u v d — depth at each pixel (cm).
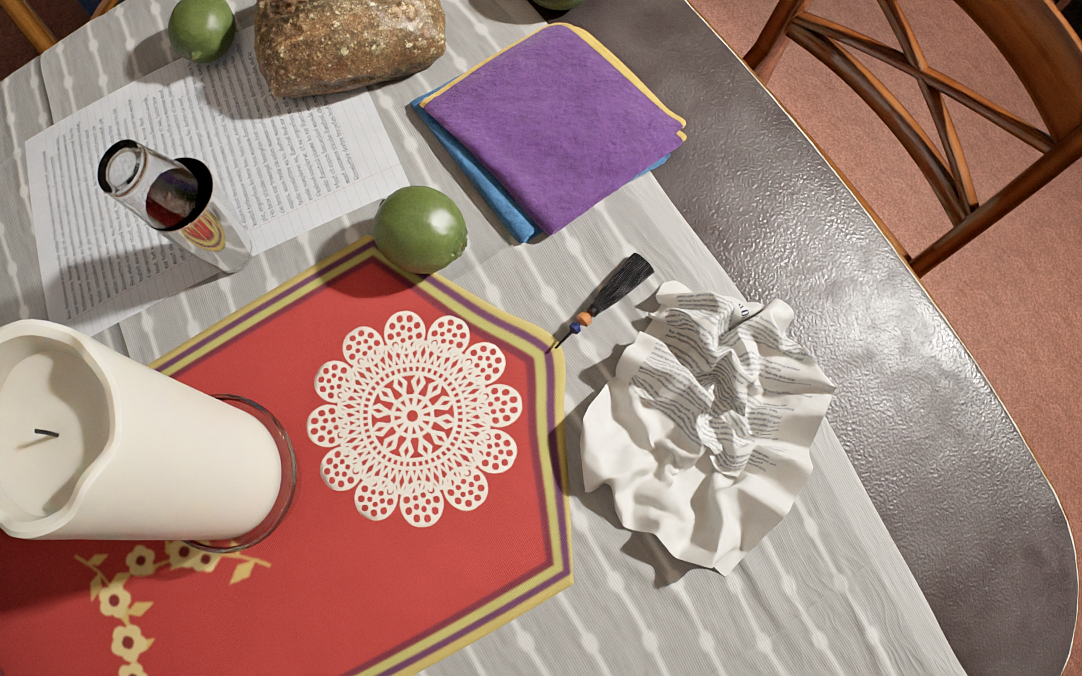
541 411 48.8
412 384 49.0
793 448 48.1
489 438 48.1
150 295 50.5
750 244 53.5
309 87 52.9
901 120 80.3
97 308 50.0
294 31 49.8
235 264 49.7
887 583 45.7
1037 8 57.8
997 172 146.3
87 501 21.8
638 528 46.3
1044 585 45.6
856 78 82.8
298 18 49.3
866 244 53.9
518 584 45.2
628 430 48.5
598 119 54.5
